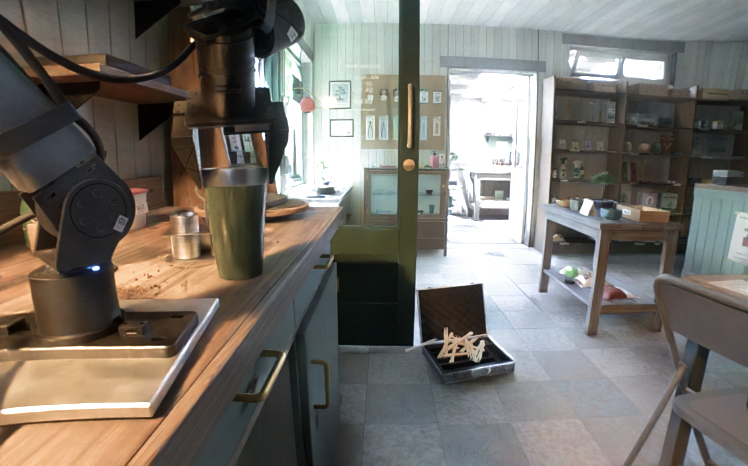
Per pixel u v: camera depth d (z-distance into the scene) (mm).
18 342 274
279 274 546
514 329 2392
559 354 2049
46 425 216
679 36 3983
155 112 1156
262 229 526
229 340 346
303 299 858
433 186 4475
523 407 1599
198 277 524
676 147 4228
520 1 3383
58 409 216
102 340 284
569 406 1585
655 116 4161
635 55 4229
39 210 275
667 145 4237
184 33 1247
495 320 2535
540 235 4389
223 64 374
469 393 1723
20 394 227
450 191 7080
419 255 4253
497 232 5576
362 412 1594
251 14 395
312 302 947
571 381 1778
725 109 4213
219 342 338
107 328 291
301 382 795
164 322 324
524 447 1353
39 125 238
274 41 409
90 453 196
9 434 208
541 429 1448
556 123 4240
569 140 4341
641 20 3599
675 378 939
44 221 273
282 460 832
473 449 1358
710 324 775
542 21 3867
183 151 440
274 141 471
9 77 225
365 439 1424
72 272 279
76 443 202
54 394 228
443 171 4036
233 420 430
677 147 4211
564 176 4286
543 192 4302
